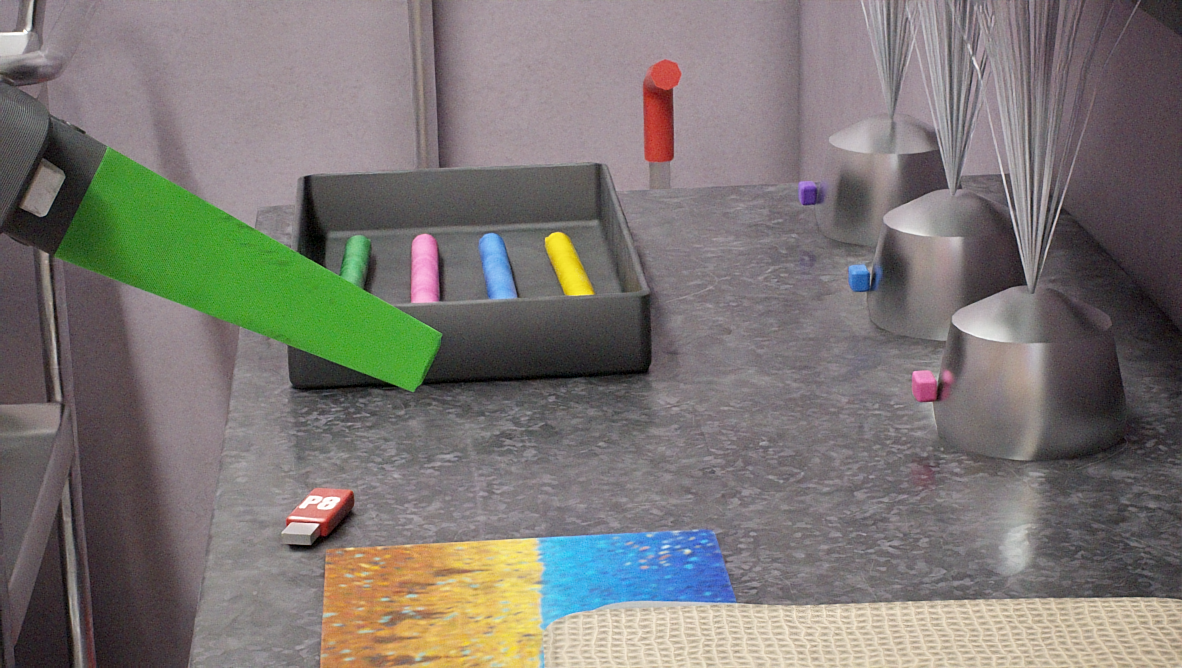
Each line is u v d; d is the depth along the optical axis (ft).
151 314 8.613
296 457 3.971
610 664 3.210
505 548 3.603
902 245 4.423
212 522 3.741
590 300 4.243
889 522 3.670
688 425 4.058
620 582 3.484
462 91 8.478
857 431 4.015
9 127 1.757
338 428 4.086
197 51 8.382
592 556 3.569
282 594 3.490
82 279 8.563
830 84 7.920
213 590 3.509
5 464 8.015
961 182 5.365
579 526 3.684
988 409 3.884
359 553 3.601
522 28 8.435
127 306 8.599
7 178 1.760
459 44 8.435
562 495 3.797
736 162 8.609
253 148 8.482
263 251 1.964
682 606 3.366
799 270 4.815
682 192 5.348
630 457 3.934
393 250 4.956
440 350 4.248
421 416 4.127
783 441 3.982
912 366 4.294
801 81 8.486
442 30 8.418
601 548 3.595
